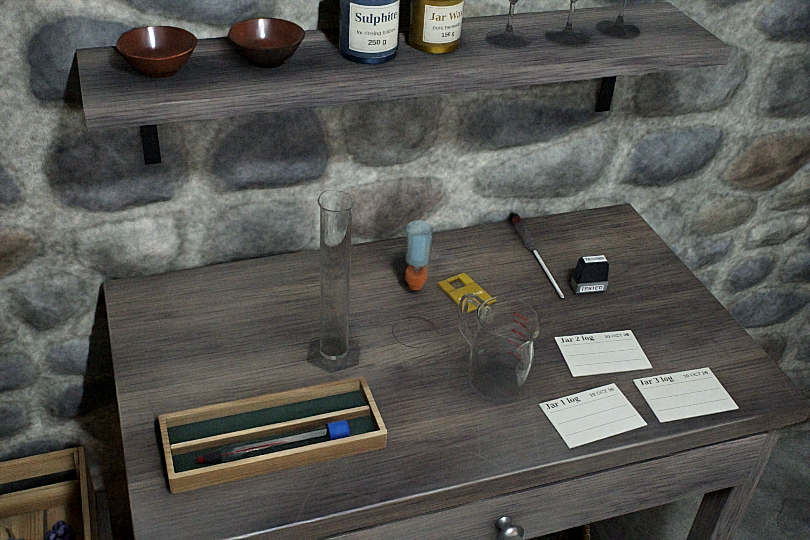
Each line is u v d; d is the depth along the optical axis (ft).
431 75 4.001
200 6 4.093
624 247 5.268
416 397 4.236
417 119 4.822
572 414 4.196
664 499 4.452
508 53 4.225
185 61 3.809
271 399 4.058
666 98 5.284
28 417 5.245
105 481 5.731
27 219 4.500
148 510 3.661
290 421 3.962
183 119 3.737
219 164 4.626
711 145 5.629
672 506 7.430
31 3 3.900
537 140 5.192
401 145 4.884
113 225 4.663
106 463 5.666
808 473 7.787
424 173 5.109
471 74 4.047
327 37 4.251
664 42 4.425
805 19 5.247
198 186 4.691
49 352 5.011
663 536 7.194
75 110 4.247
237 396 4.177
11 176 4.329
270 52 3.836
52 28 3.964
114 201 4.536
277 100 3.821
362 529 3.823
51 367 5.082
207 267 4.906
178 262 4.941
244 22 4.025
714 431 4.224
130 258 4.769
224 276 4.854
